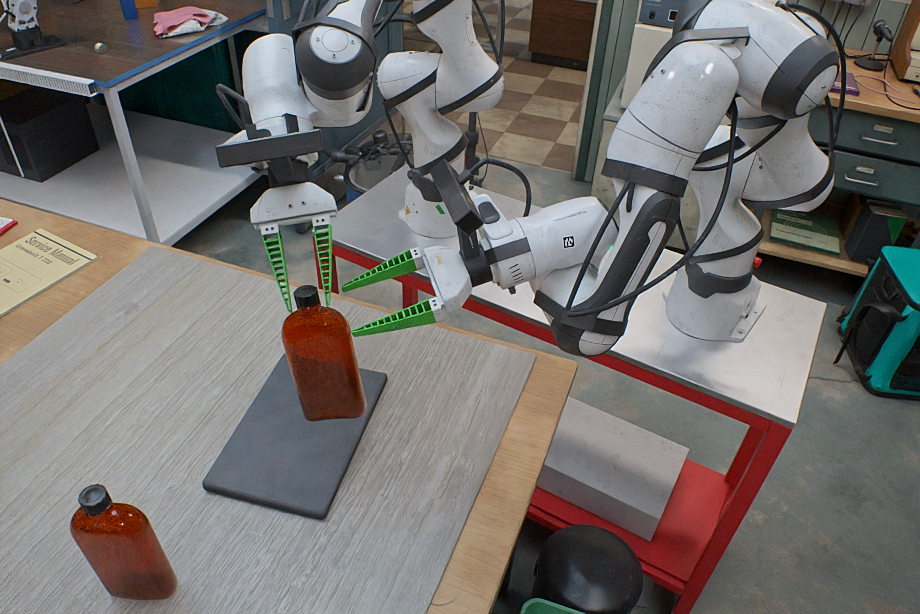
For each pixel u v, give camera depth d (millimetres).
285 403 1124
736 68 789
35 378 1172
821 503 1972
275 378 1167
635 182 816
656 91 794
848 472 2063
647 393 2299
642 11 2393
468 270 893
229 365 1216
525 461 1079
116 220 2596
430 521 986
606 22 2902
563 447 1706
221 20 2503
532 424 1138
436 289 896
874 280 2353
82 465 1035
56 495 991
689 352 1255
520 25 5338
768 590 1757
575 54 4529
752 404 1159
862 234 2547
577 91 4322
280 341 1269
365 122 3215
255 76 896
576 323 883
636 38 2425
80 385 1164
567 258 897
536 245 882
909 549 1857
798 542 1870
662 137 808
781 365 1236
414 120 1362
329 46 820
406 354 1254
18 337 1254
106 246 1489
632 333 1291
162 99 3413
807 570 1803
